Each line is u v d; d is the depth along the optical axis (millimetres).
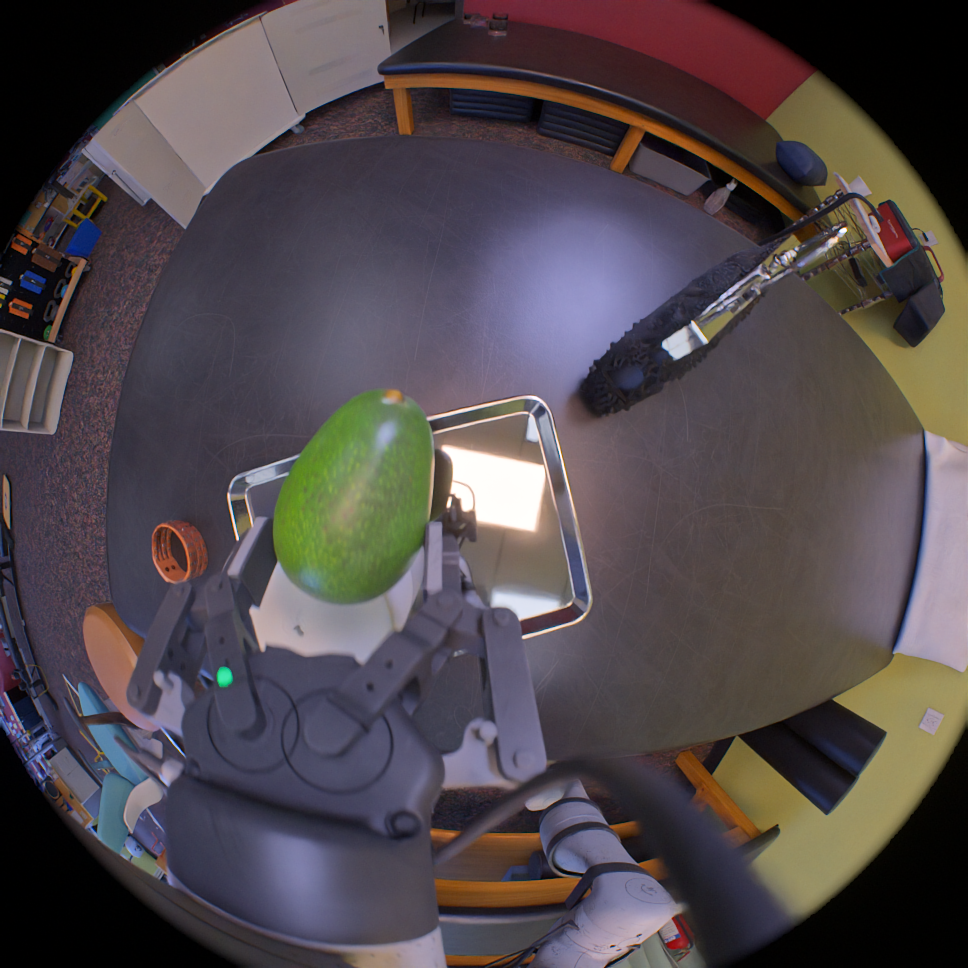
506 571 302
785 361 318
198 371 277
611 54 545
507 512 300
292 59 380
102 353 916
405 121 891
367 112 965
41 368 674
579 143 1018
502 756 73
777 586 326
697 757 1166
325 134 959
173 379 274
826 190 565
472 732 84
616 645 312
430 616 109
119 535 274
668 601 314
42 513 879
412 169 284
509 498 300
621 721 317
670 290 305
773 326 316
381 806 58
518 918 351
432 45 502
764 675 331
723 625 321
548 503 302
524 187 292
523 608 304
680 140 700
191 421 278
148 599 279
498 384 297
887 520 351
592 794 1132
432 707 303
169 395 275
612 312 302
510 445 299
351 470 119
